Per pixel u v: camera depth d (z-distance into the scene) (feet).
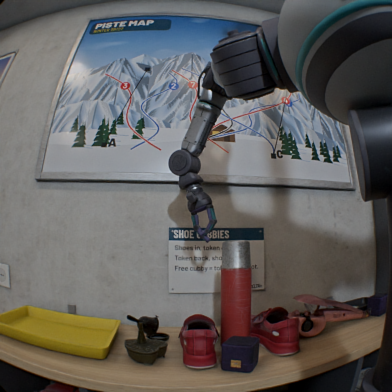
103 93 2.729
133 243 2.447
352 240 2.767
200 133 1.855
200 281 2.431
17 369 1.293
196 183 1.887
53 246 2.312
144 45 2.972
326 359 1.171
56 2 2.841
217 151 2.734
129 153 2.604
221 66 0.998
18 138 2.501
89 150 2.554
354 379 1.197
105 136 2.612
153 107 2.760
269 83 0.972
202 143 1.887
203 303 2.400
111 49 2.901
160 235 2.501
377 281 2.594
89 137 2.586
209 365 1.275
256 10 3.542
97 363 1.189
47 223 2.354
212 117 1.848
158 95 2.805
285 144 2.872
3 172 2.381
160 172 2.601
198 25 3.185
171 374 1.180
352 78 0.569
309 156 2.885
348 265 2.687
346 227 2.793
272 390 2.137
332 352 1.254
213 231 2.560
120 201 2.522
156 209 2.553
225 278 1.726
